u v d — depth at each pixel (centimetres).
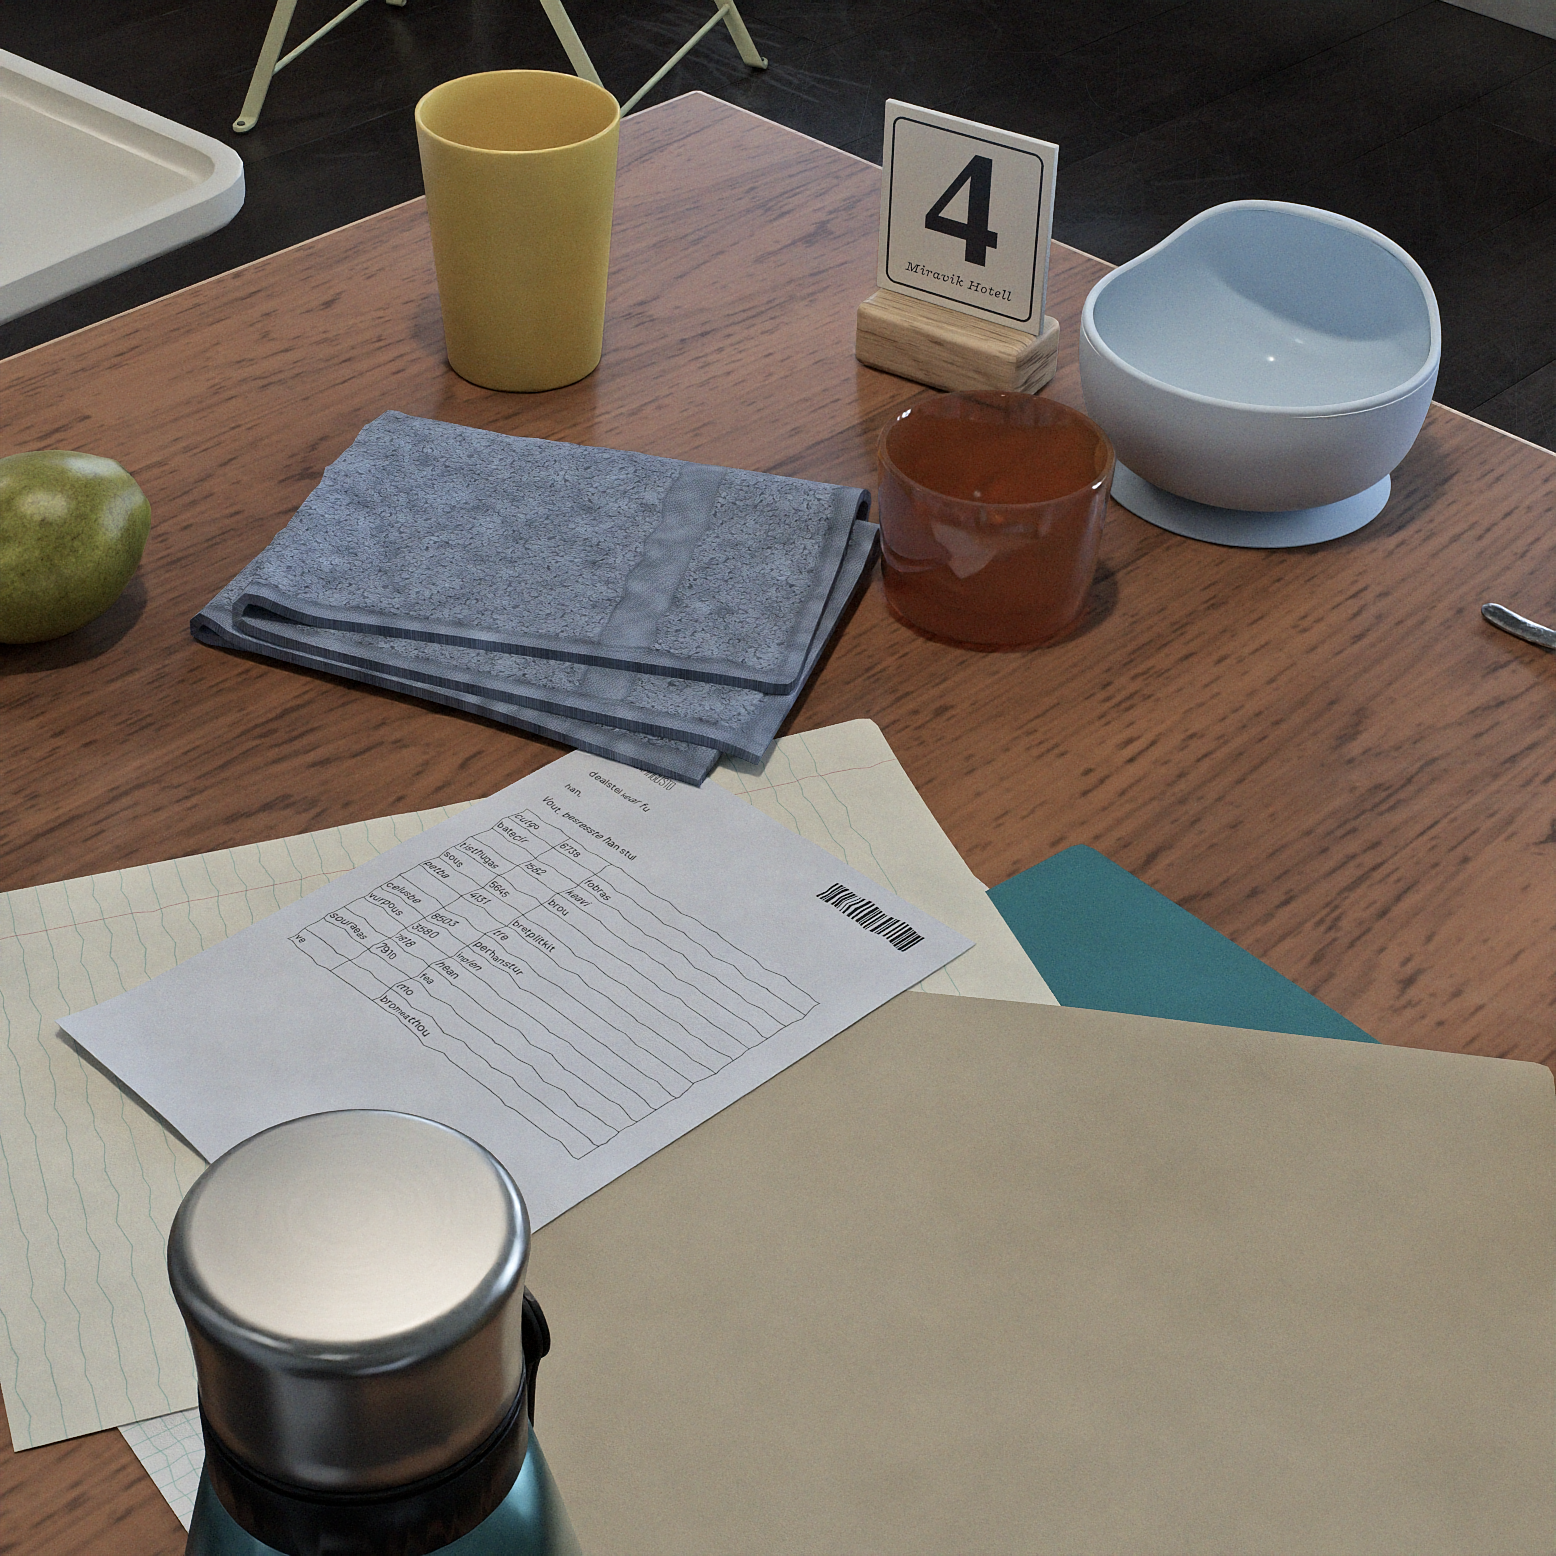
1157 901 85.3
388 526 98.0
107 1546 65.8
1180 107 314.0
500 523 98.4
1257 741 92.0
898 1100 78.0
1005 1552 66.1
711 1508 66.8
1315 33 331.8
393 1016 80.0
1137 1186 75.6
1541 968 83.4
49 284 116.6
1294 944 84.0
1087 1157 76.4
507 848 86.4
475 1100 77.5
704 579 95.9
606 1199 74.7
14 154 127.2
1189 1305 72.3
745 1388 69.8
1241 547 101.3
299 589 94.4
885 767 90.2
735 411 108.1
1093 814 88.8
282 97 310.8
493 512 98.9
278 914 83.8
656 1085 78.2
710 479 99.9
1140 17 334.2
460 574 95.8
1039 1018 80.7
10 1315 71.2
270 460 104.6
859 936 83.5
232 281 115.7
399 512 98.7
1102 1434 69.0
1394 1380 70.5
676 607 94.5
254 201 290.3
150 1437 68.3
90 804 88.0
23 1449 67.9
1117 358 99.6
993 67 321.4
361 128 304.8
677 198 122.6
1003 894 85.3
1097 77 320.0
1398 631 97.3
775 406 108.5
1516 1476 68.3
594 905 84.2
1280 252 106.6
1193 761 91.1
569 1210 74.4
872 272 117.5
